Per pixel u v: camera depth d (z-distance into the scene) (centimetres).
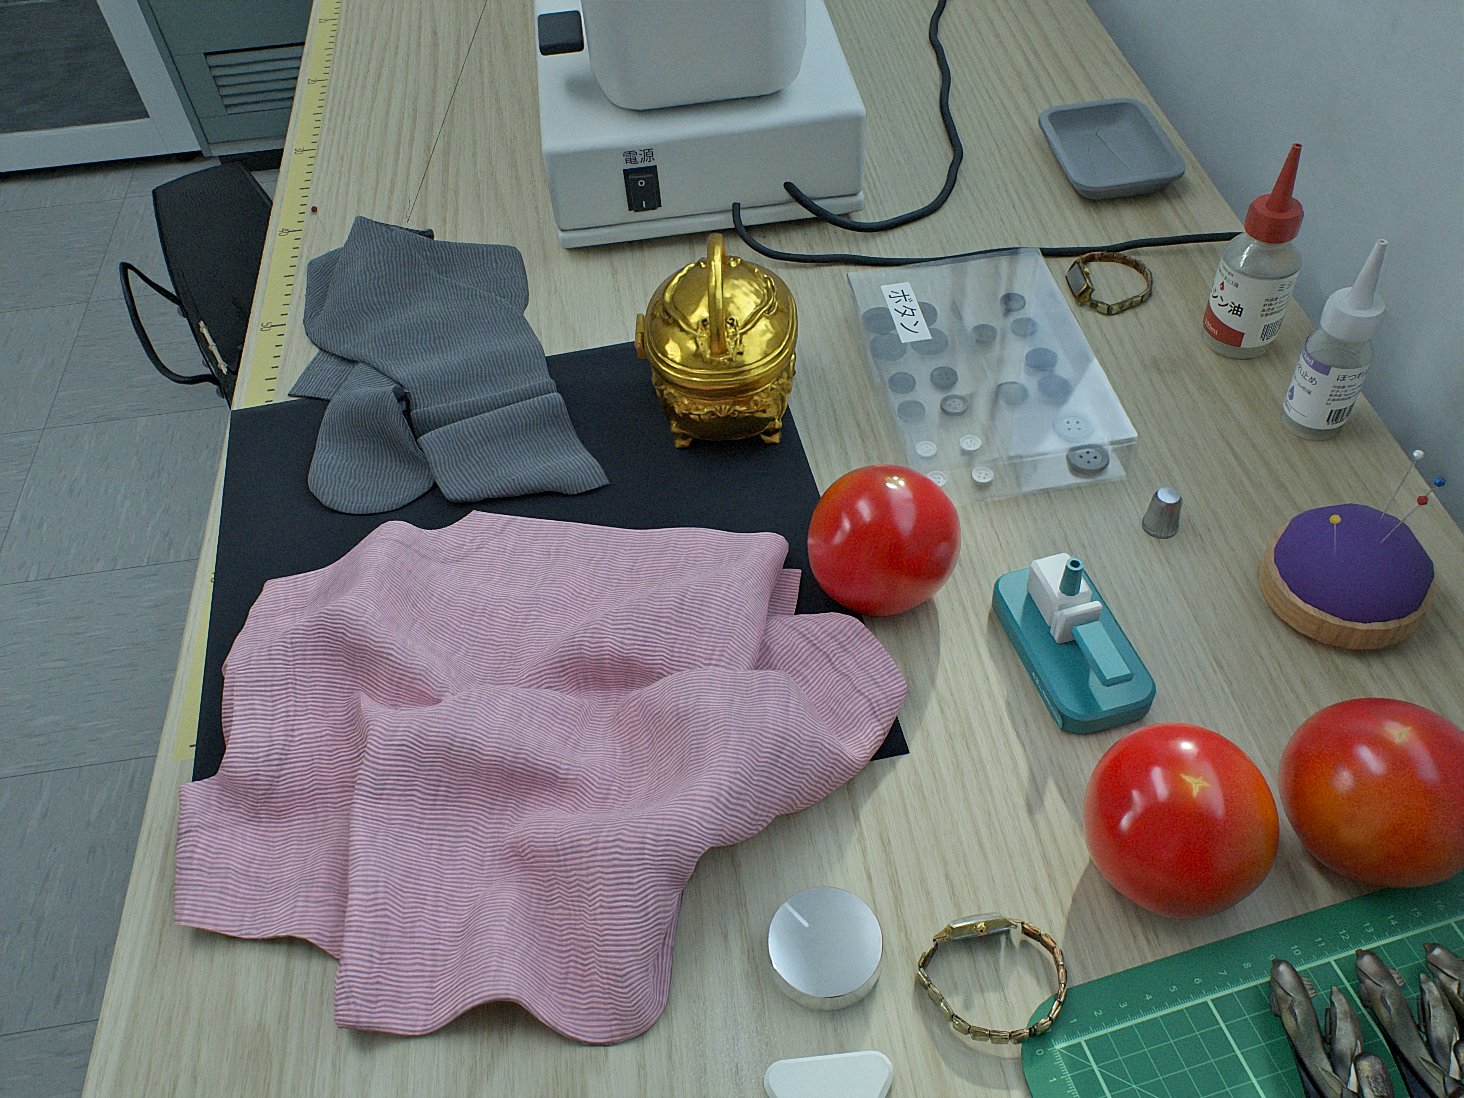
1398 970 46.2
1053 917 48.5
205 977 49.1
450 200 84.8
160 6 206.6
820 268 77.3
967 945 48.0
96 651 159.2
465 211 83.8
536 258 79.8
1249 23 81.0
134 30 215.8
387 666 54.3
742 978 47.7
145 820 54.0
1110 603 58.5
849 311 74.3
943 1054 45.4
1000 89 90.0
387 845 49.9
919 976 46.7
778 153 75.5
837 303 74.8
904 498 55.0
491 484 65.0
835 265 77.4
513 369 71.8
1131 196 80.2
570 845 48.2
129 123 228.1
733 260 65.6
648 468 66.4
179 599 164.2
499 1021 47.2
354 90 95.7
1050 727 54.2
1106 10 103.7
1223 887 44.7
